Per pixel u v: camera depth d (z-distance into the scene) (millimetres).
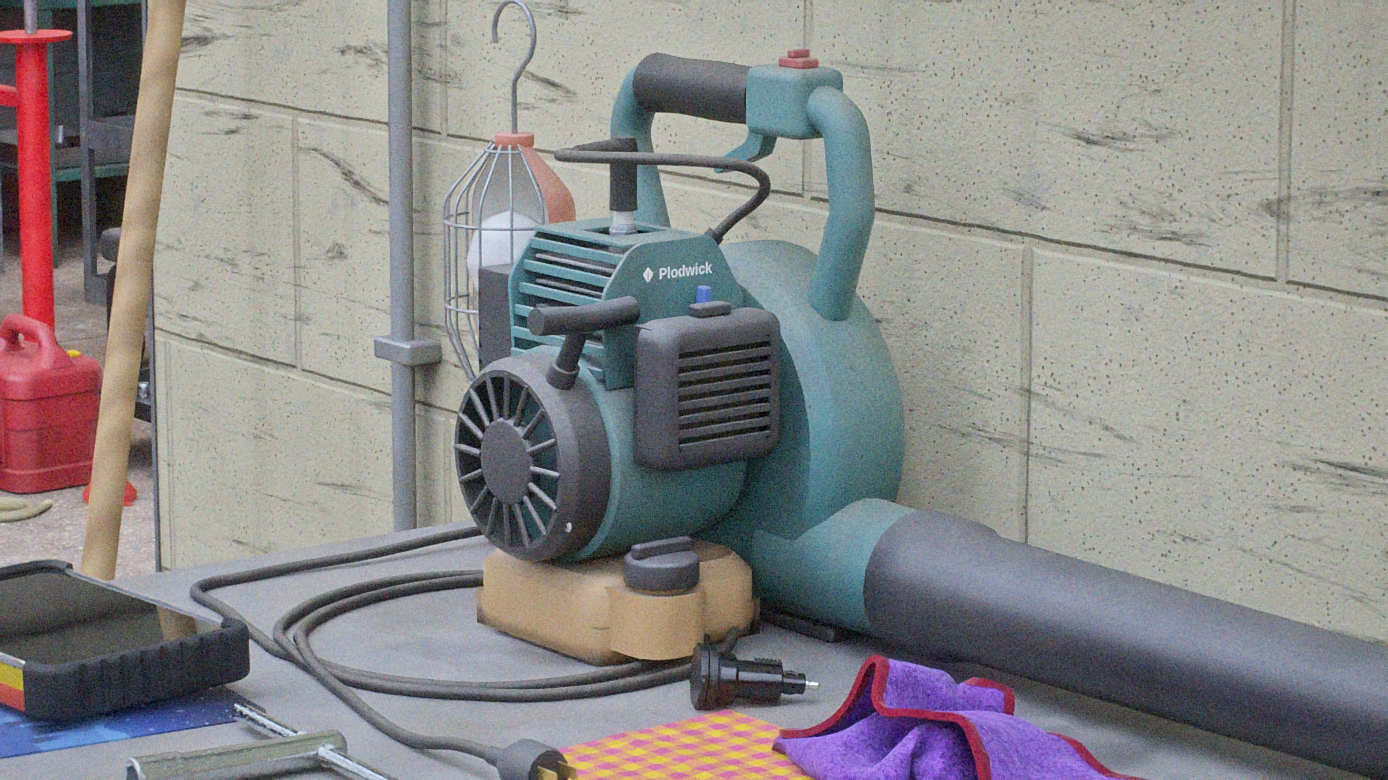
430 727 1968
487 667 2089
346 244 2725
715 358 2057
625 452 2068
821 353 2110
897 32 2206
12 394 5986
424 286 2648
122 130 6980
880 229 2240
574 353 2054
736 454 2077
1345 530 1962
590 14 2450
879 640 2149
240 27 2811
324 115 2729
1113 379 2092
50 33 6650
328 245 2745
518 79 2339
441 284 2630
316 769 1891
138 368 2752
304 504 2816
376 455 2725
